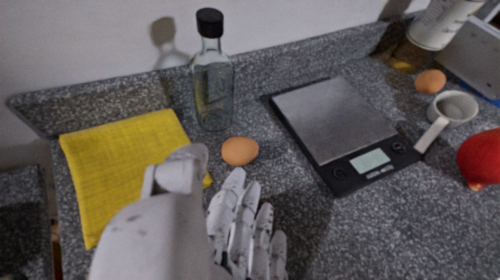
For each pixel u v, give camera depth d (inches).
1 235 12.43
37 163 15.53
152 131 14.43
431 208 13.90
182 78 14.03
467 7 16.06
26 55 10.81
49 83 12.08
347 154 14.59
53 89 12.06
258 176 13.75
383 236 12.69
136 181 12.65
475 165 13.94
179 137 14.30
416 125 17.35
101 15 10.80
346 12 17.26
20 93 11.90
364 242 12.40
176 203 2.17
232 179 6.68
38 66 11.32
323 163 13.85
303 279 11.16
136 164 13.17
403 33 21.12
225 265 4.39
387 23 19.14
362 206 13.46
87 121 13.59
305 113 15.87
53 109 12.25
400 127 17.10
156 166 2.91
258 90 17.68
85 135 13.34
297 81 18.69
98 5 10.49
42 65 11.36
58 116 12.65
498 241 13.29
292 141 15.42
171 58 13.73
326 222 12.72
